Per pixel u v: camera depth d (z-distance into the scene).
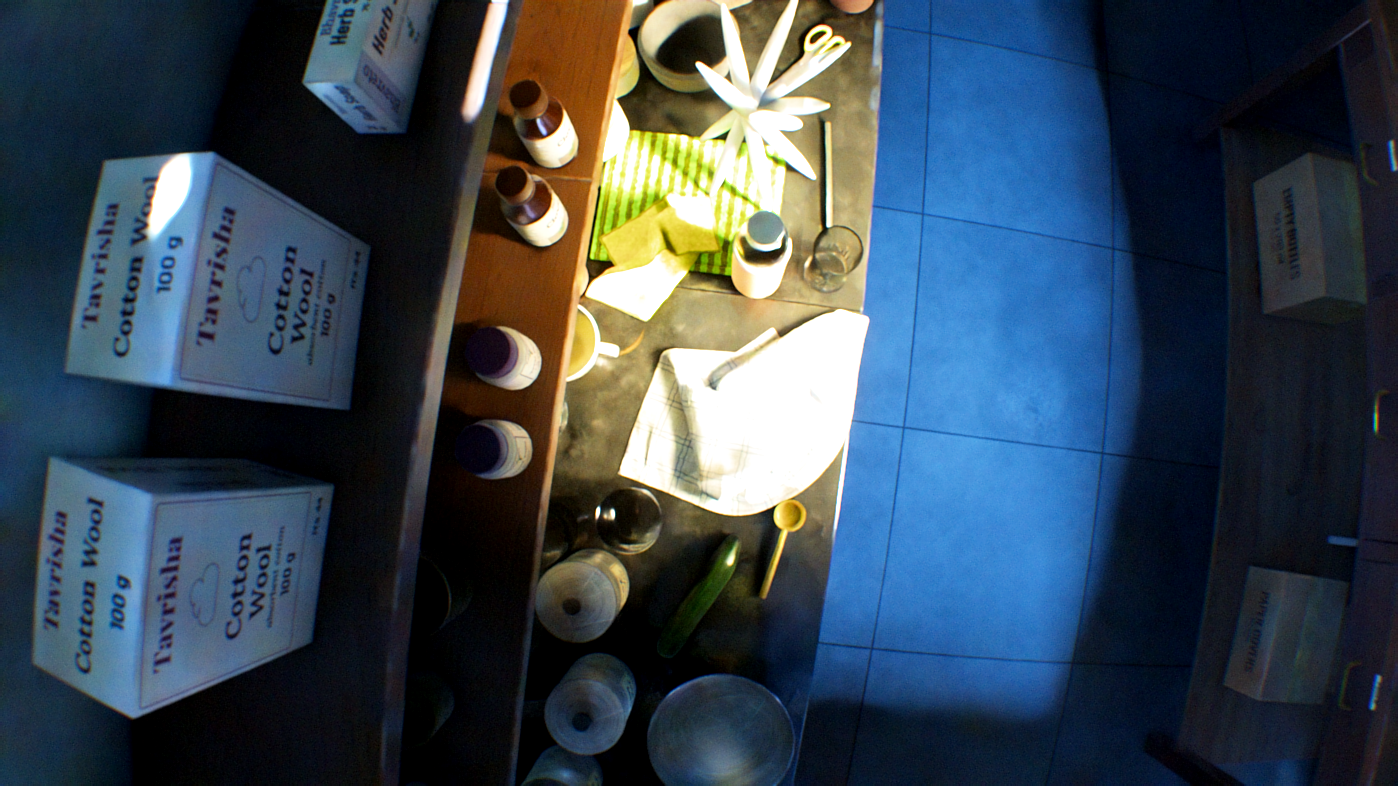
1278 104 1.877
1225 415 1.656
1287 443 1.620
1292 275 1.532
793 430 0.978
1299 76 1.381
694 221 1.014
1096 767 1.715
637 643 0.980
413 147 0.351
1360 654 1.024
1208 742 1.550
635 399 1.016
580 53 0.651
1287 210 1.546
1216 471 1.780
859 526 1.834
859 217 1.024
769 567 0.969
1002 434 1.835
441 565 0.552
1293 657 1.410
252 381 0.257
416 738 0.555
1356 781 0.916
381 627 0.327
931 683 1.777
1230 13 1.920
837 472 0.989
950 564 1.808
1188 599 1.748
